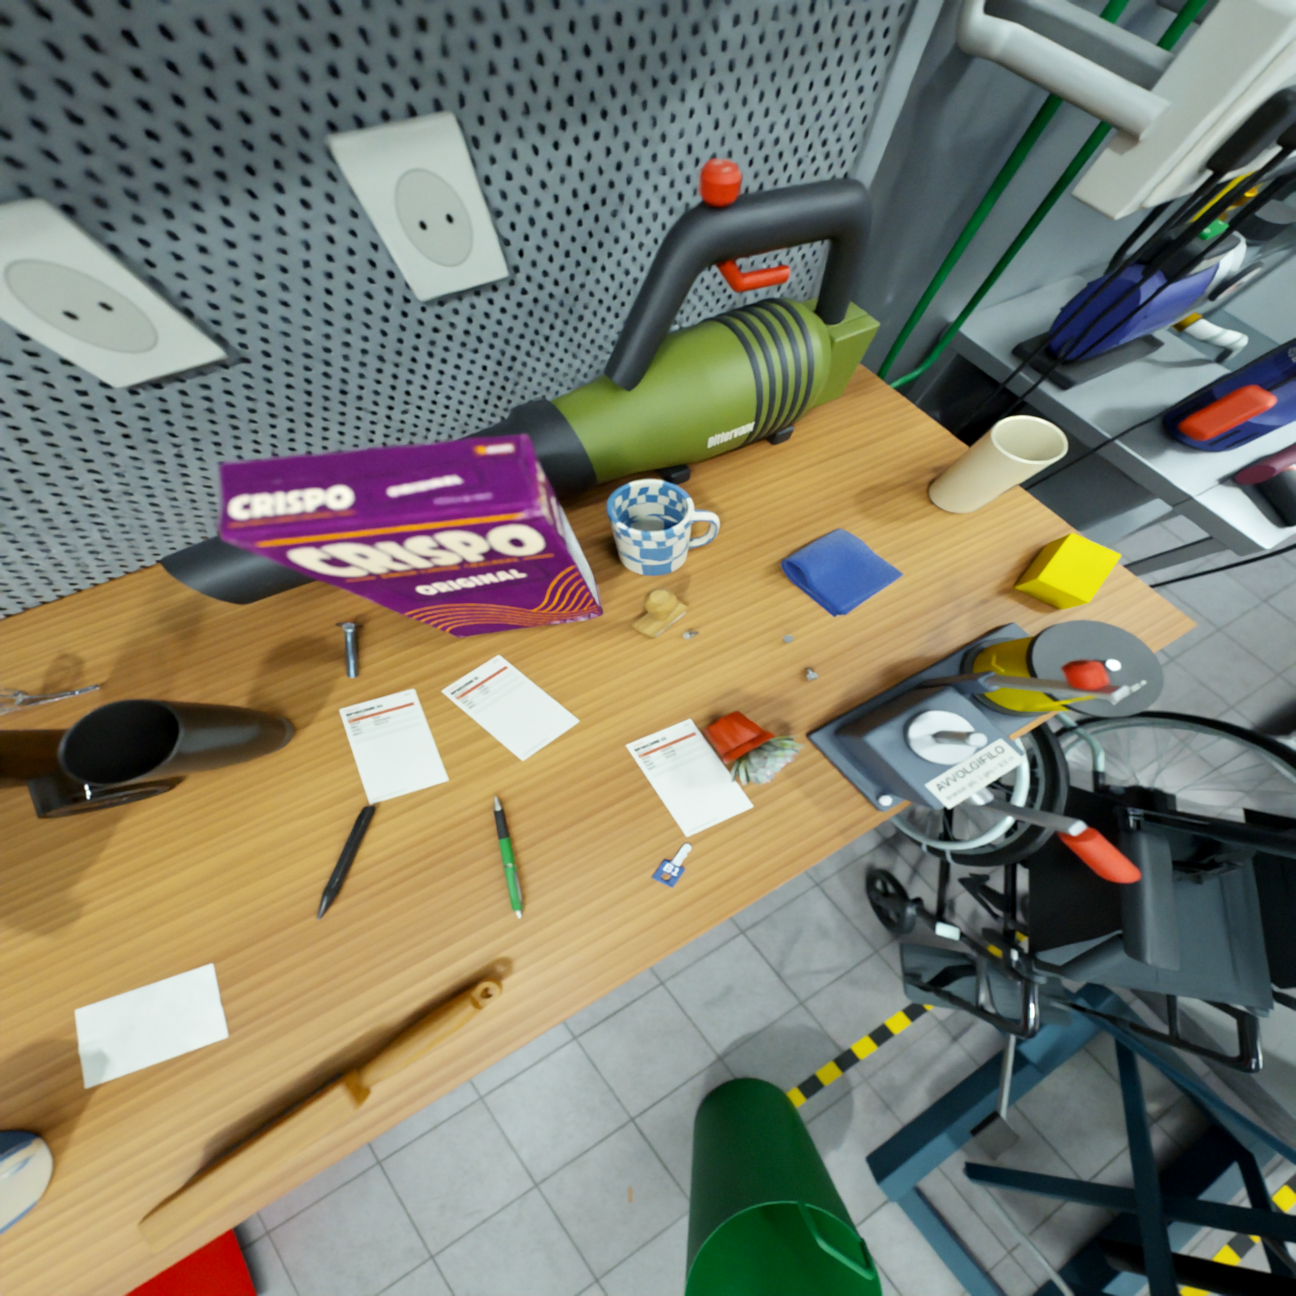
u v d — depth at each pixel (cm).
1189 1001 93.3
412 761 34.8
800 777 35.9
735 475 44.9
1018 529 44.4
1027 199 50.8
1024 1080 98.0
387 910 31.7
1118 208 31.9
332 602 38.8
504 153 24.8
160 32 17.6
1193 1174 96.3
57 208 19.6
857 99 30.9
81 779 24.6
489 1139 95.3
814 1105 99.6
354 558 20.6
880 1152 96.6
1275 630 143.1
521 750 35.4
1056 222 57.3
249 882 31.9
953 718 30.3
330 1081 28.1
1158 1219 72.7
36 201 18.8
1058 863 67.1
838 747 35.6
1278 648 141.1
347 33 18.9
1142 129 28.2
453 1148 94.6
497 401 40.0
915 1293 90.8
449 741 35.6
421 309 31.3
